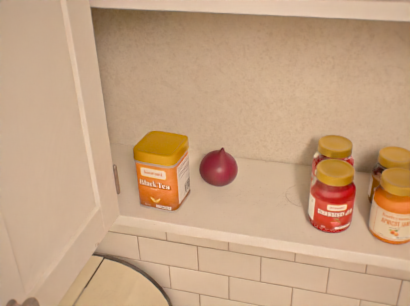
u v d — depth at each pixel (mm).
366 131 906
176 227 824
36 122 567
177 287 1237
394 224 740
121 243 1213
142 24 921
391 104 868
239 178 937
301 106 916
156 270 1227
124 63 972
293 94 908
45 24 564
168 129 1020
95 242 734
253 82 918
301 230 799
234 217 833
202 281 1203
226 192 898
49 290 620
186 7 632
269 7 604
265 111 941
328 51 852
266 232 796
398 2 563
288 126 943
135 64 966
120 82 996
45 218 607
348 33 828
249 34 875
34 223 585
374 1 569
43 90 574
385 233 754
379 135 903
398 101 862
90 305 1076
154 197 844
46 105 583
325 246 763
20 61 526
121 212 853
